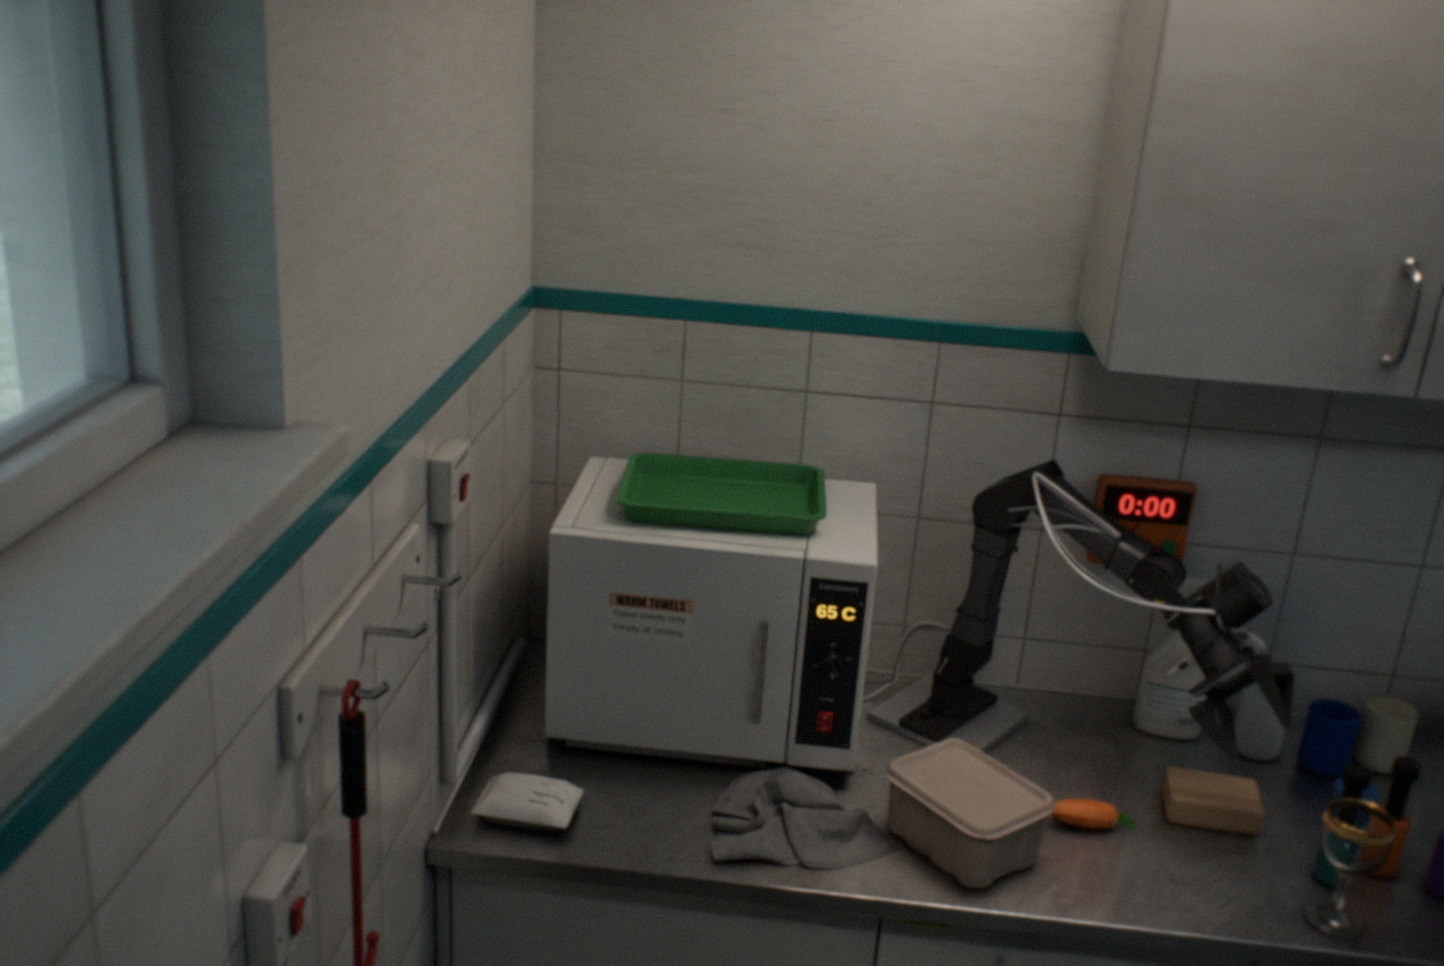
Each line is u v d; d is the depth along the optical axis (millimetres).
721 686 2028
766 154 2134
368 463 1497
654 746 2075
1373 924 1849
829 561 1942
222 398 1277
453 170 1742
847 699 2012
